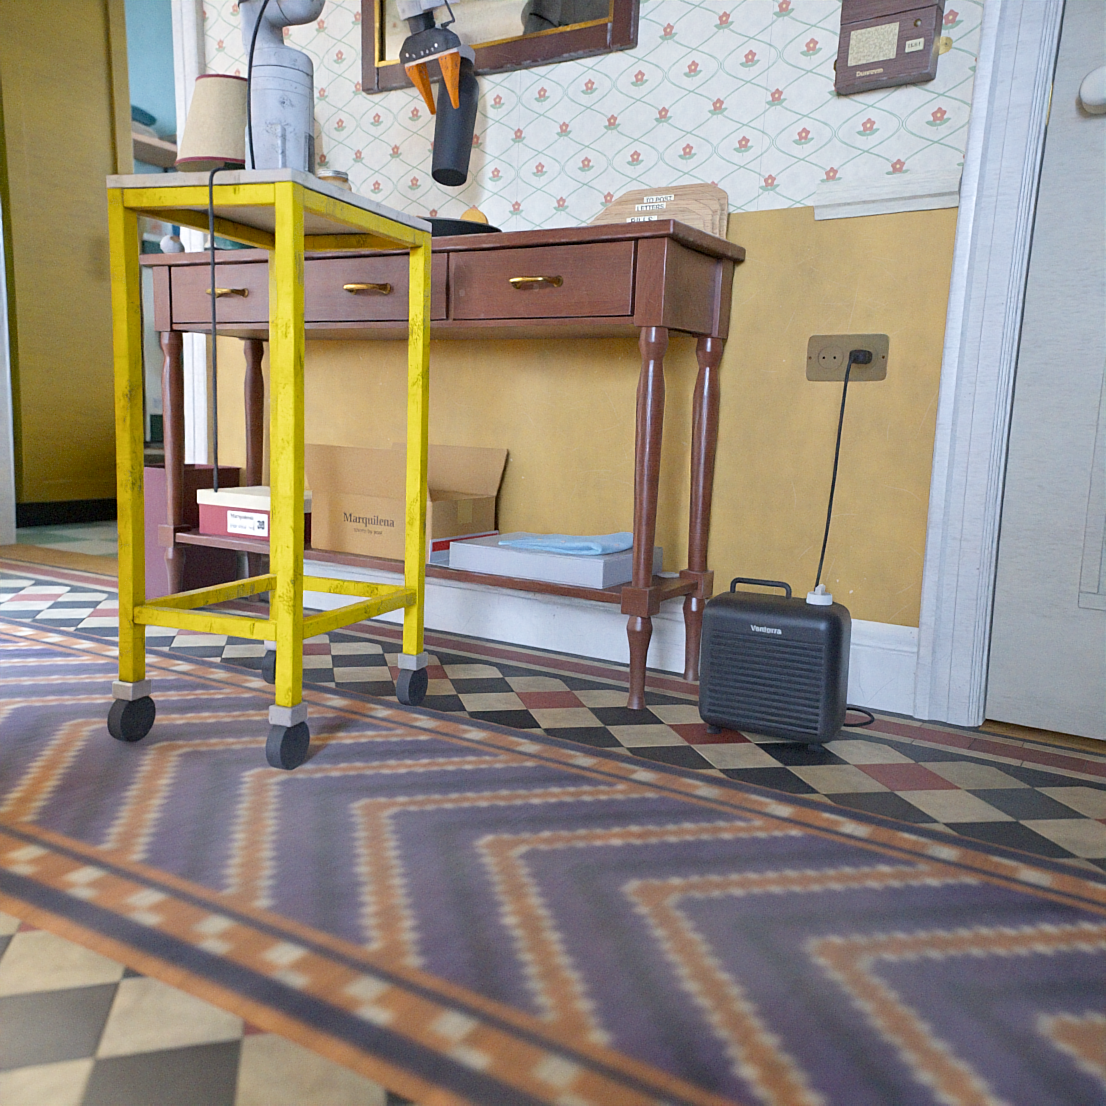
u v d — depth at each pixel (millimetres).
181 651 2100
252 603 2616
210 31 2615
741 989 930
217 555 2617
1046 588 1718
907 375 1799
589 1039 848
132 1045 841
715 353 1910
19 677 1866
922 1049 863
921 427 1793
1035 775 1547
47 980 930
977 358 1722
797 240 1880
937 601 1780
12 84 3720
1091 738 1735
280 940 985
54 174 3869
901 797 1427
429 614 2385
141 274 4216
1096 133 1639
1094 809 1426
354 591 1759
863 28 1751
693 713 1776
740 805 1354
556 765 1476
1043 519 1712
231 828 1232
